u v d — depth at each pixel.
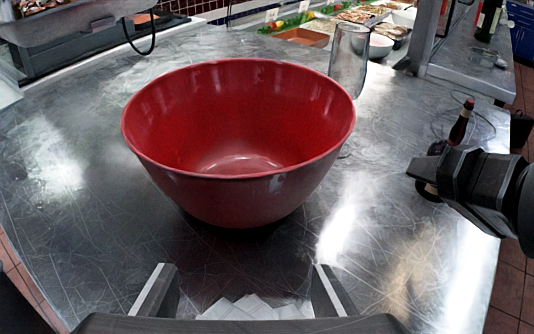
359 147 0.580
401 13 1.414
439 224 0.439
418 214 0.455
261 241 0.416
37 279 0.346
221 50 0.961
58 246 0.390
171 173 0.298
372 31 1.213
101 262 0.377
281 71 0.496
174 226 0.430
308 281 0.371
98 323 0.080
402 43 1.127
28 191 0.468
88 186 0.484
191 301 0.346
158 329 0.081
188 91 0.488
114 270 0.370
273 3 3.873
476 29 1.266
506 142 0.616
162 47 0.995
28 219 0.422
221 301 0.341
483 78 0.779
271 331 0.084
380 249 0.407
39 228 0.411
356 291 0.360
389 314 0.091
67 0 0.419
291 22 1.373
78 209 0.445
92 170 0.515
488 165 0.238
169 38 1.071
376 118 0.663
